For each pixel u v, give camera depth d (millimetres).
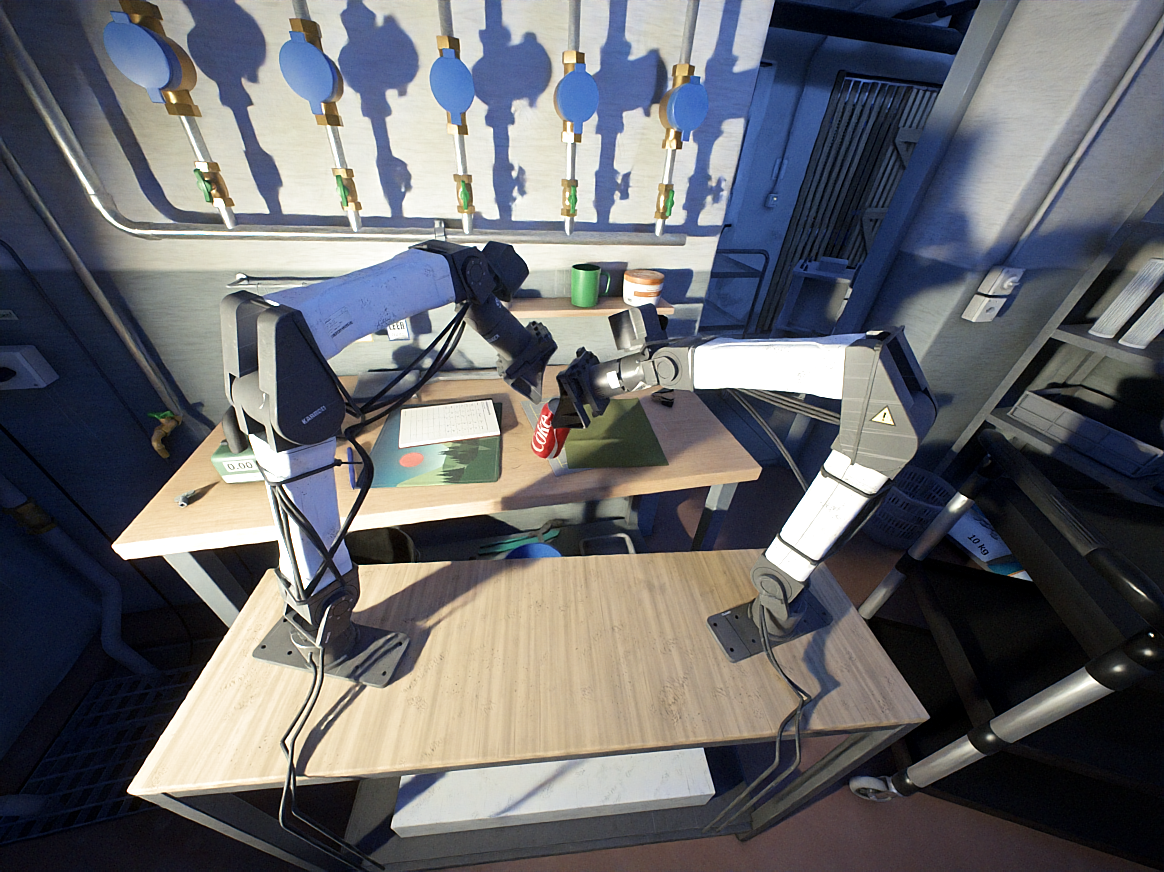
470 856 884
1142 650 596
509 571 681
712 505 957
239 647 558
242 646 560
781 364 438
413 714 504
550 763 930
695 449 893
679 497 2039
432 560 1445
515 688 535
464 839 893
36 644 1187
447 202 912
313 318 358
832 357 391
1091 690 657
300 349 347
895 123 3154
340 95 709
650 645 591
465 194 799
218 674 530
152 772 446
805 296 2675
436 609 619
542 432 730
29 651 1168
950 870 1000
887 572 1728
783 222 3428
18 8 634
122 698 1228
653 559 716
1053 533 851
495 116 841
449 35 686
